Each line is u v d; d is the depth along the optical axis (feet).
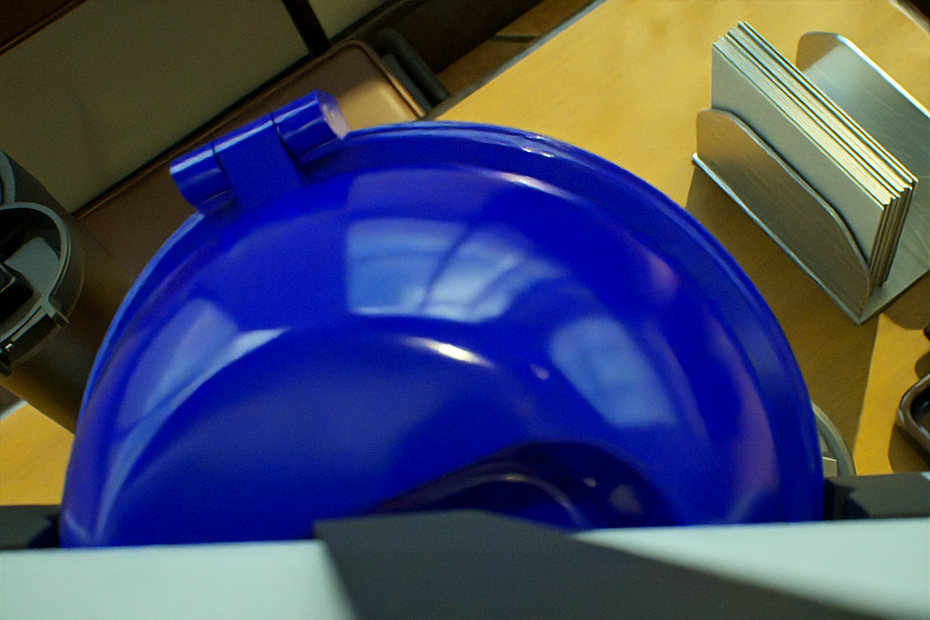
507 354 0.305
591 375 0.310
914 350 1.888
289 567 0.229
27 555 0.246
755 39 1.754
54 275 1.233
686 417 0.323
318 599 0.212
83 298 1.511
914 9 2.111
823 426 1.441
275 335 0.308
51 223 1.316
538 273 0.323
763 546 0.234
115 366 0.341
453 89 5.003
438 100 3.338
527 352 0.306
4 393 3.012
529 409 0.303
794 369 0.405
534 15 5.085
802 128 1.693
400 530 0.203
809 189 1.766
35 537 0.366
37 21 2.854
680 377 0.329
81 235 1.520
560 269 0.328
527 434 0.304
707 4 2.160
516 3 5.007
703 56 2.123
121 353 0.343
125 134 4.333
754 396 0.367
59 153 4.213
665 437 0.316
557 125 2.110
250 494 0.312
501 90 2.149
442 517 0.240
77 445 0.342
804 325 1.924
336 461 0.309
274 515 0.312
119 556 0.239
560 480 0.375
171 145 4.513
